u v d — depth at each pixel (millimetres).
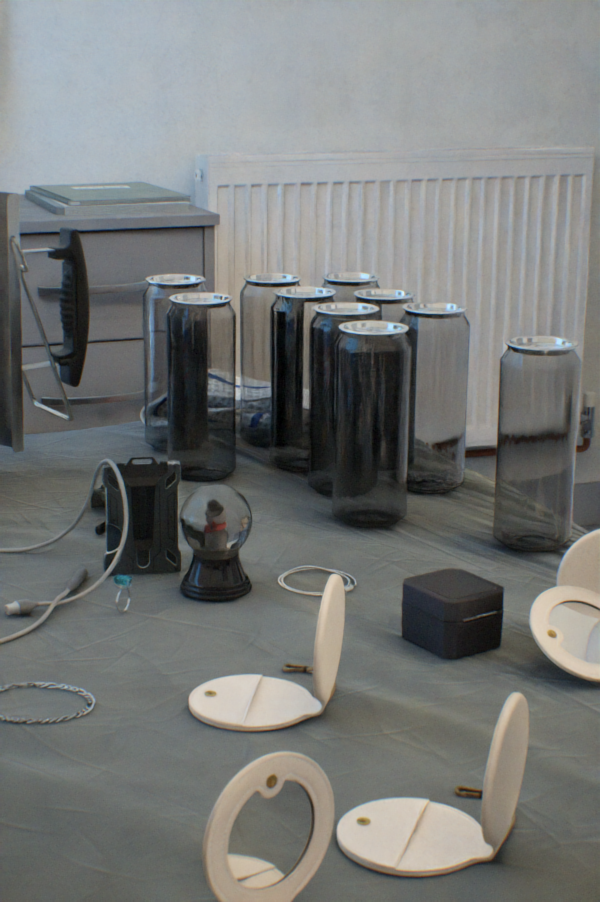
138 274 2667
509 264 3265
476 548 1381
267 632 1184
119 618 1209
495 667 1124
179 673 1108
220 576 1244
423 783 955
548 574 1319
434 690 1080
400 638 1174
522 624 1206
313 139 3146
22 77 2907
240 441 1708
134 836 885
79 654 1140
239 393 1765
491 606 1143
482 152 3181
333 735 1018
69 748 999
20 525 1423
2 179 2937
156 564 1303
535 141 3332
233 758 983
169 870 855
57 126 2952
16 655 1137
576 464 3561
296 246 3079
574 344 1334
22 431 1515
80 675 1105
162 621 1204
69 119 2957
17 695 1071
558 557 1350
